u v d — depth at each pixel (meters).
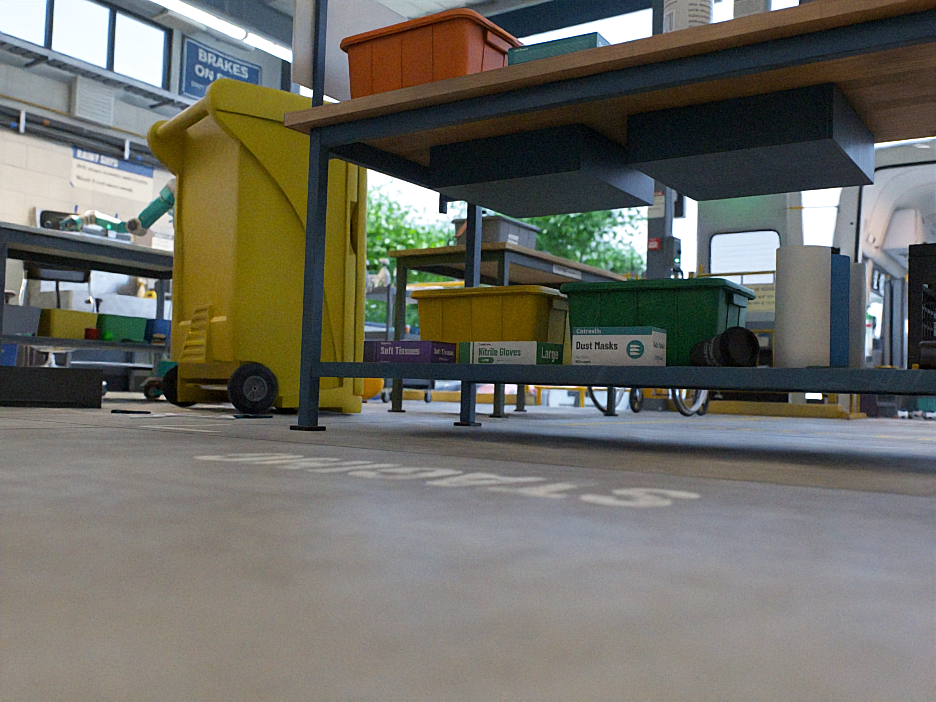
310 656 0.405
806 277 1.931
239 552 0.646
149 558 0.614
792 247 1.948
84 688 0.353
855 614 0.518
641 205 2.697
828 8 1.620
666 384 1.812
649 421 4.208
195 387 3.946
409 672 0.386
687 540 0.765
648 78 1.873
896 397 7.443
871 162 2.304
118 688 0.355
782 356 1.953
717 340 1.965
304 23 2.515
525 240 4.811
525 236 4.808
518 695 0.362
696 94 2.058
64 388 3.501
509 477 1.271
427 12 9.600
